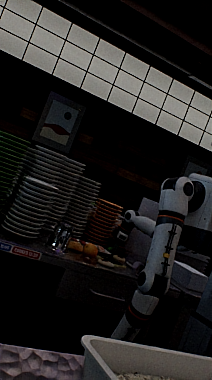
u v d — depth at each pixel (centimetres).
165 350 67.4
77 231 223.0
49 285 179.1
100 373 54.0
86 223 240.7
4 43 431.1
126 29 417.5
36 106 459.4
